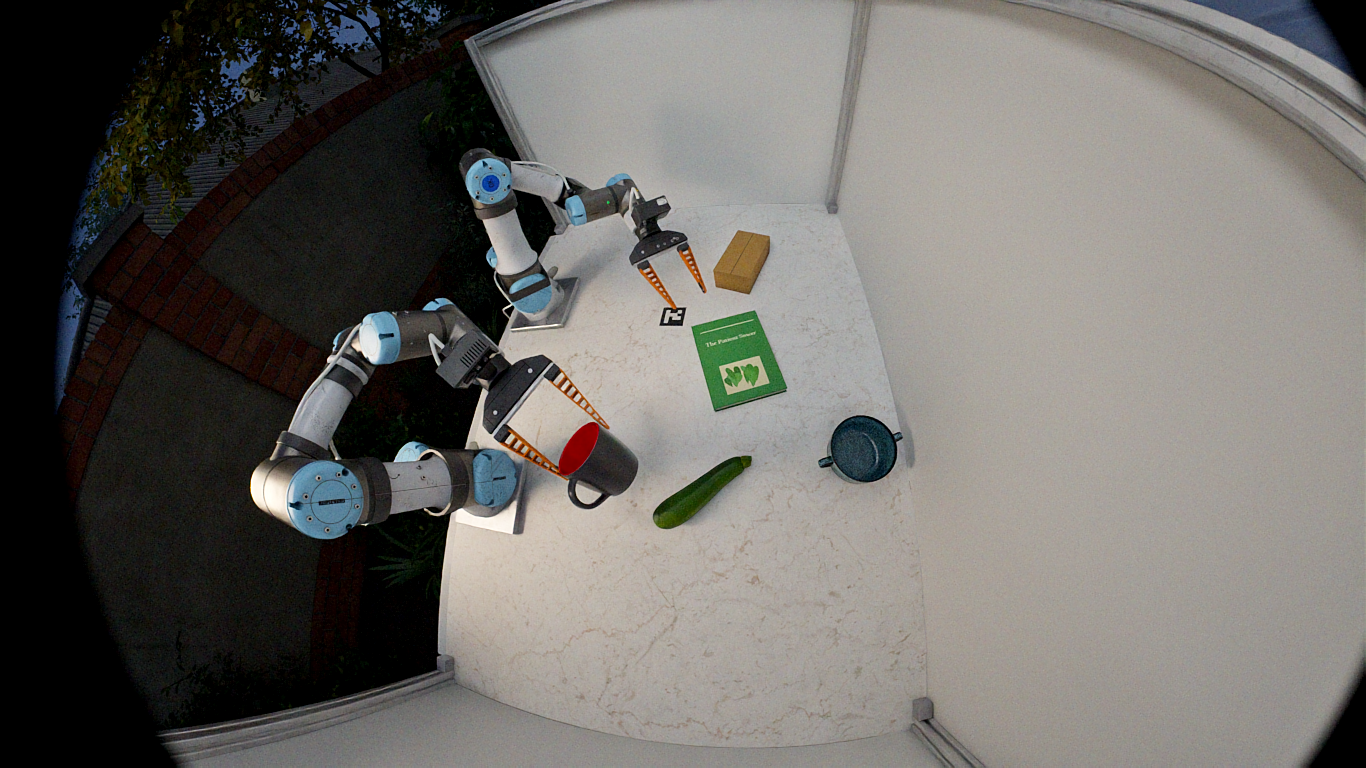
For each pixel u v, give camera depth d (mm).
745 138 727
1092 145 135
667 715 355
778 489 535
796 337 680
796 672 388
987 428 323
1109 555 143
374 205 1231
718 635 423
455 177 1631
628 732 335
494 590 443
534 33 405
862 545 482
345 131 842
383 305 1449
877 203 595
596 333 709
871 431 555
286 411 785
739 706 363
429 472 284
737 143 740
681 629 428
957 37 228
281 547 619
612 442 382
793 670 390
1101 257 157
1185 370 99
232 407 479
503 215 420
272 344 685
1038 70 152
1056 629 172
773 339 680
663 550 491
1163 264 107
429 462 297
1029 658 190
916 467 503
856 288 744
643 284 775
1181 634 66
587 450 420
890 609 426
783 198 909
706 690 378
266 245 588
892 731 320
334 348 237
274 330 691
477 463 355
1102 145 126
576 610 438
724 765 282
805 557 479
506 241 456
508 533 484
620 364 666
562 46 450
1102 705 96
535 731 290
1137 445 135
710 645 415
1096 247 160
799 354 660
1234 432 65
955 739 242
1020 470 264
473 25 1383
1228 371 70
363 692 178
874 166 576
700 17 439
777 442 575
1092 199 152
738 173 828
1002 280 283
